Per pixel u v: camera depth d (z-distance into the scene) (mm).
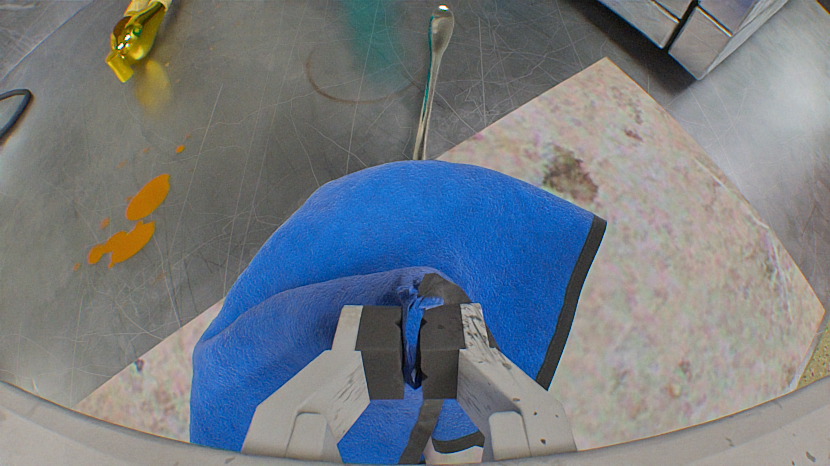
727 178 198
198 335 161
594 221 166
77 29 276
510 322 163
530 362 157
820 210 193
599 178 196
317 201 164
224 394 138
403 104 217
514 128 208
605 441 143
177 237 184
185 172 200
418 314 84
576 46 241
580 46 241
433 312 86
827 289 169
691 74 217
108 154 207
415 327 82
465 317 84
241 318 138
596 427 146
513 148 202
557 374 156
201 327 163
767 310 164
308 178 198
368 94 221
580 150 203
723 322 163
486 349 75
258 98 221
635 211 188
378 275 115
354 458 133
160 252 180
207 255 180
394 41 240
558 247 169
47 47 270
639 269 175
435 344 77
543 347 159
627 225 185
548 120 210
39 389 143
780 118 225
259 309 136
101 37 263
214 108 219
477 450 144
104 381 150
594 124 210
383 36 242
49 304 165
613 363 157
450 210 165
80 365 152
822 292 168
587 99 218
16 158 210
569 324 162
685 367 155
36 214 189
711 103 226
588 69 229
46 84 244
